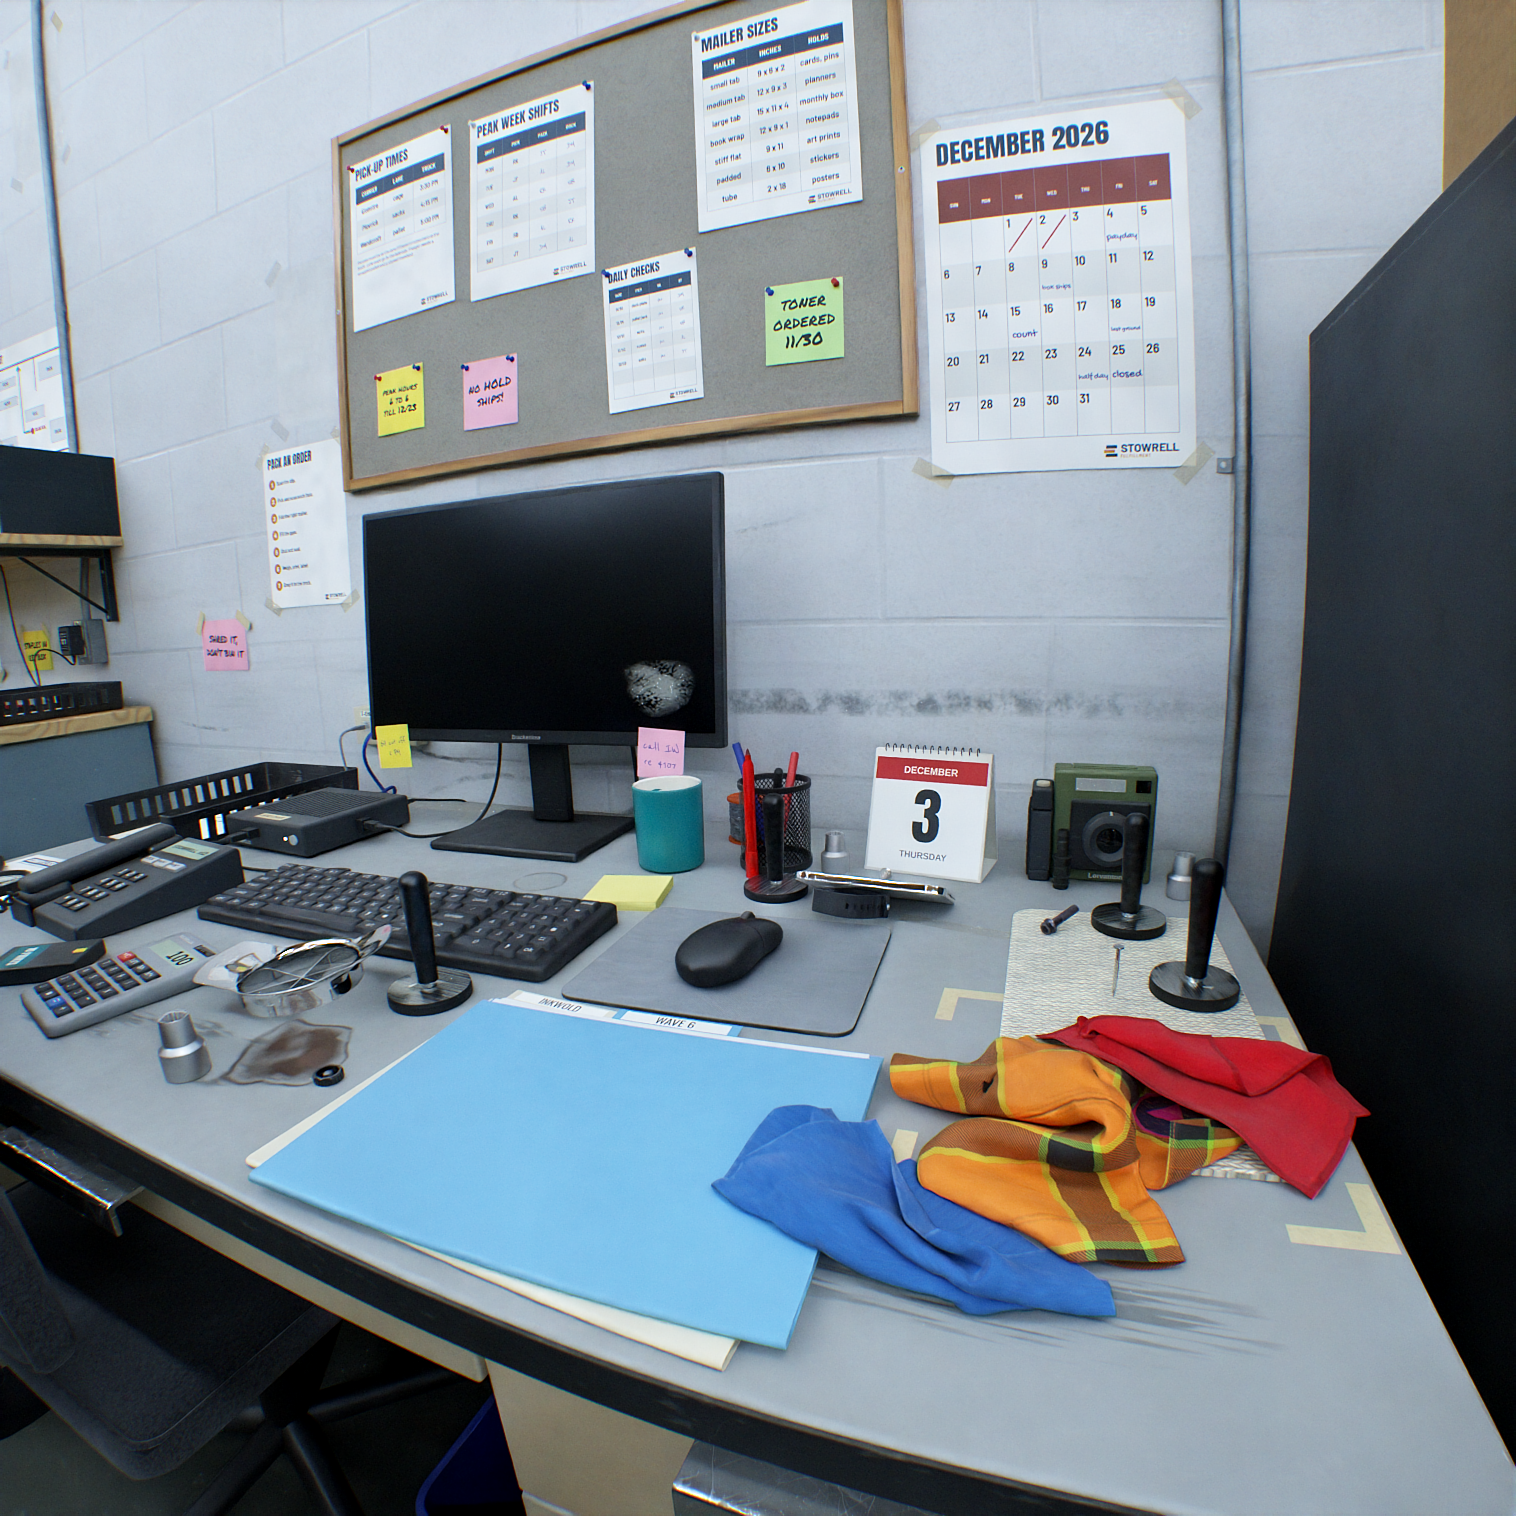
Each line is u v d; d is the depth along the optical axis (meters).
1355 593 0.633
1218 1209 0.338
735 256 0.921
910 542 0.934
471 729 1.015
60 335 1.415
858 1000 0.566
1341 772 0.664
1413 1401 0.231
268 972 0.599
